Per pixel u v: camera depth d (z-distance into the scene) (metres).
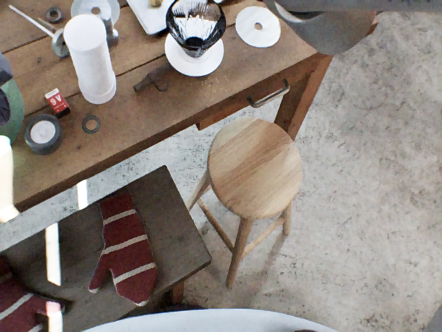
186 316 0.591
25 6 0.844
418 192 1.649
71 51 0.672
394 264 1.523
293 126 1.287
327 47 0.367
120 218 0.995
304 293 1.445
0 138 0.690
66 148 0.737
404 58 1.908
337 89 1.797
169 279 0.969
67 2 0.860
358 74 1.841
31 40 0.815
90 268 0.958
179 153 1.595
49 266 0.949
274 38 0.885
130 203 1.015
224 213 1.523
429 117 1.796
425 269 1.530
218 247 1.472
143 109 0.784
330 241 1.529
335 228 1.551
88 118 0.762
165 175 1.067
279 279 1.454
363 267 1.506
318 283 1.464
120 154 0.753
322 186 1.611
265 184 1.102
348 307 1.444
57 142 0.698
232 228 1.505
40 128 0.705
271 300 1.423
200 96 0.810
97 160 0.735
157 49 0.841
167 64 0.810
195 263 0.990
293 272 1.469
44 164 0.721
